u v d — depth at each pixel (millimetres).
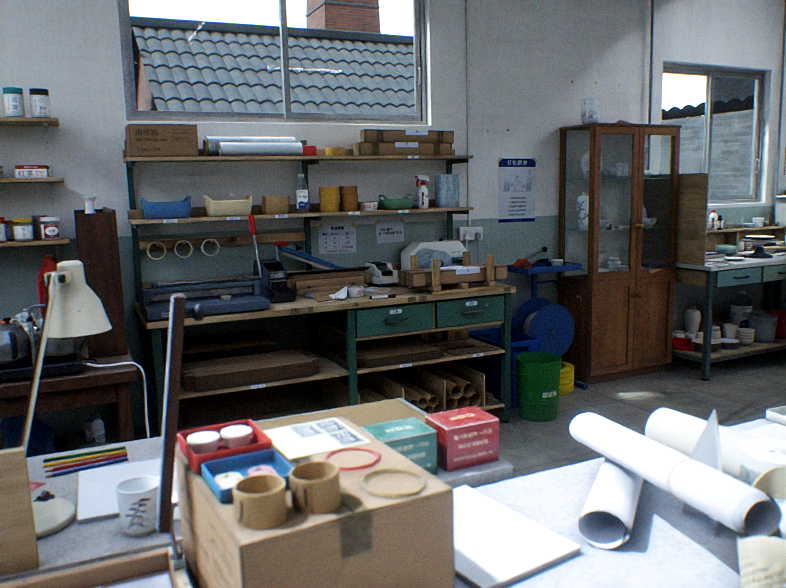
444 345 4032
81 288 1384
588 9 4706
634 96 4976
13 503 1061
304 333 4159
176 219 3490
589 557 1124
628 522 1134
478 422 1444
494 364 4258
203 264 3852
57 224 3346
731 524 952
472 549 1136
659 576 1063
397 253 4347
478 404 3955
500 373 4205
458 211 4299
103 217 2716
